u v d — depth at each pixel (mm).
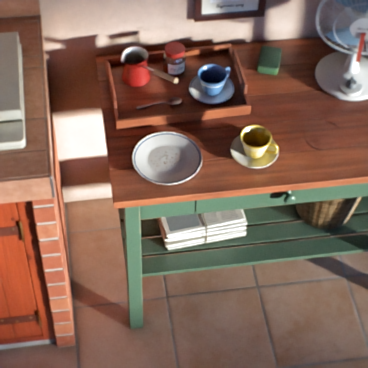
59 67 2755
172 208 2470
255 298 3016
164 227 2840
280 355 2876
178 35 2726
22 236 2404
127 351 2874
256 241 2926
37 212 2315
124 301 2998
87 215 3233
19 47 2440
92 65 2769
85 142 3038
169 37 2727
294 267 3103
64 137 3003
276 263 3112
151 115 2559
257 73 2697
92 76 2805
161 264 2858
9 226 2376
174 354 2871
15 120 2283
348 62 2632
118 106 2580
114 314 2964
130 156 2466
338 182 2434
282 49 2771
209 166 2448
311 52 2764
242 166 2451
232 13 2667
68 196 3249
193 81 2637
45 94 2366
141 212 2463
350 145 2511
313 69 2714
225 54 2737
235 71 2667
